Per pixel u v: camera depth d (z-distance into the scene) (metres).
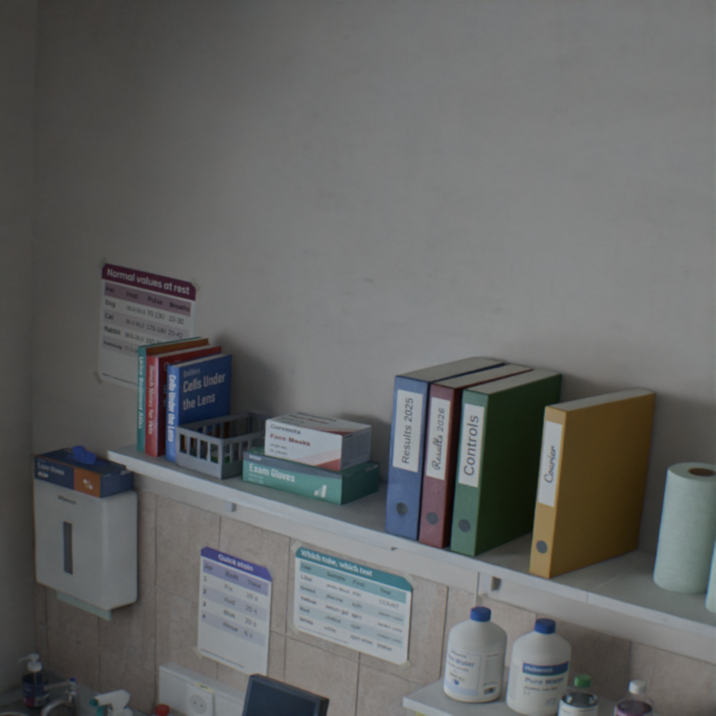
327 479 2.640
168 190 3.062
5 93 3.247
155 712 3.214
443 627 2.741
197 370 2.873
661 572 2.246
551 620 2.449
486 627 2.481
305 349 2.875
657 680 2.439
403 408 2.423
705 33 2.208
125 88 3.103
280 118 2.825
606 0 2.315
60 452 3.347
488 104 2.503
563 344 2.481
